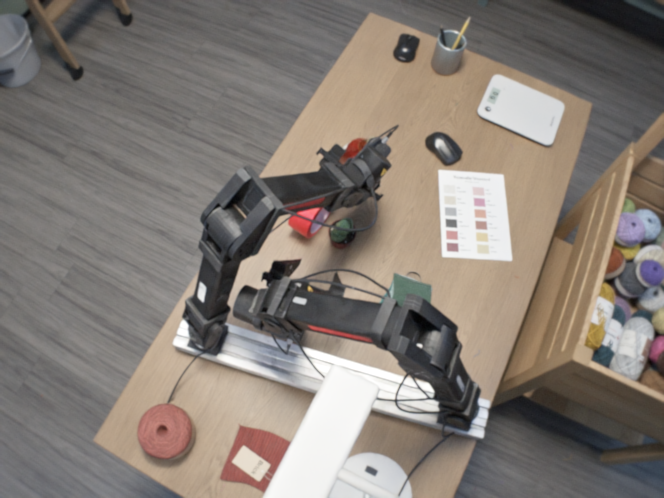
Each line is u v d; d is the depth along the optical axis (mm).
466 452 1057
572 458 1761
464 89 1441
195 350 1091
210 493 1013
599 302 1300
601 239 1351
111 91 2366
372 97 1419
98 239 2061
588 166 2261
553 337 1383
